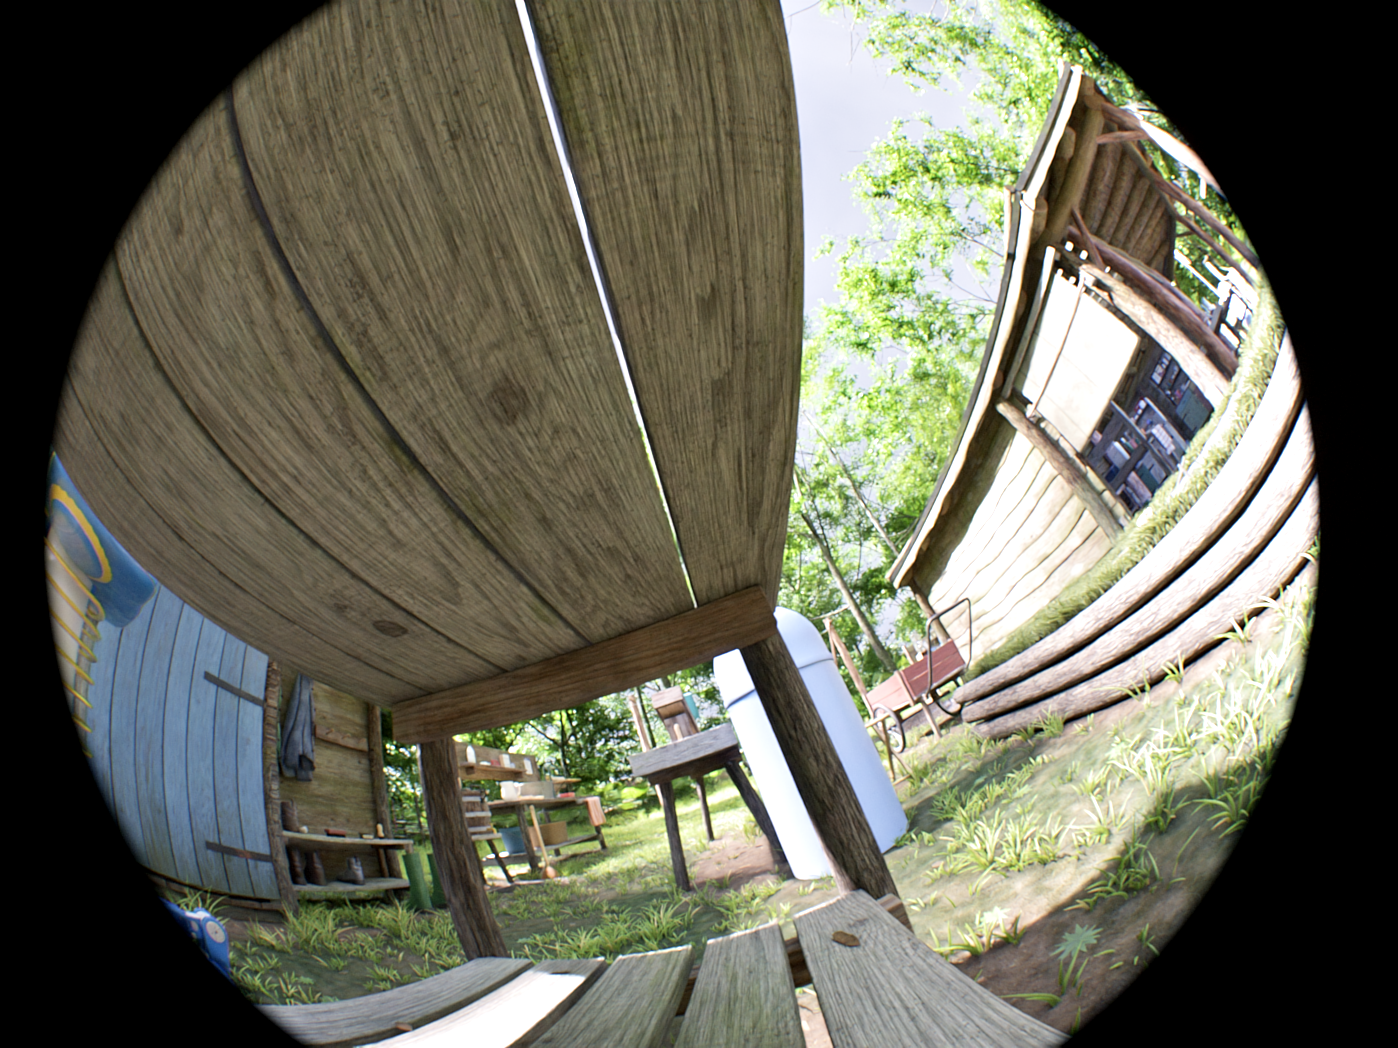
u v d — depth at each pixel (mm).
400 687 449
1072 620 797
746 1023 119
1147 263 1947
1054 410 2001
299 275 100
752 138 130
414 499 239
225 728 613
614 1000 181
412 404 189
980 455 3102
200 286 57
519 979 222
